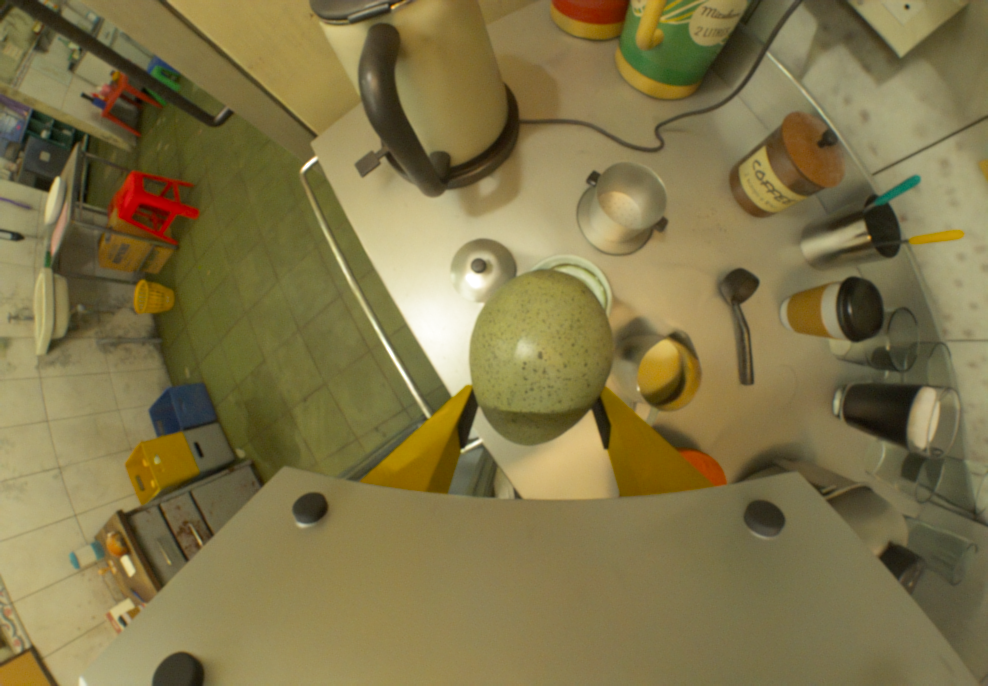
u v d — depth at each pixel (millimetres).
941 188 131
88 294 1085
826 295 209
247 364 1349
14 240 612
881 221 197
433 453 87
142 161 1729
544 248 327
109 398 1008
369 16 136
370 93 148
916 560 77
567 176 330
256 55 259
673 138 316
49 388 701
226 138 1524
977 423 133
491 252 322
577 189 327
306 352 1299
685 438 291
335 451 1247
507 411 103
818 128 188
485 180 342
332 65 339
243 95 291
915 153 144
